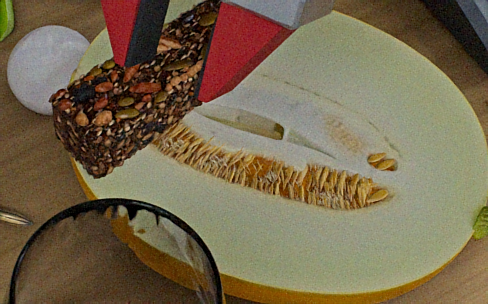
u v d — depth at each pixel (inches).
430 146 23.52
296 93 23.76
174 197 22.34
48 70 25.50
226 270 21.75
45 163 26.05
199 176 22.62
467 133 23.76
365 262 22.13
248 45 15.94
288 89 23.78
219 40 16.11
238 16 15.87
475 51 28.06
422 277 22.13
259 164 22.91
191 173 22.63
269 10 15.49
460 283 25.77
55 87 25.65
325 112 23.62
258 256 21.95
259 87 23.73
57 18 27.92
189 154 22.95
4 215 24.89
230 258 21.87
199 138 23.06
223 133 23.14
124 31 16.74
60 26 25.98
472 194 23.09
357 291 21.83
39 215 25.43
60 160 26.13
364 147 23.34
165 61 22.28
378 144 23.40
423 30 28.95
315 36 24.48
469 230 22.70
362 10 29.03
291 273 21.86
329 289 21.79
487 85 28.38
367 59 24.35
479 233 22.73
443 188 23.09
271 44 16.16
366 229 22.47
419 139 23.57
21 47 25.60
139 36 16.80
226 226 22.17
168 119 22.65
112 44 16.89
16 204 25.50
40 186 25.77
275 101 23.62
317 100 23.73
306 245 22.17
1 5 27.86
